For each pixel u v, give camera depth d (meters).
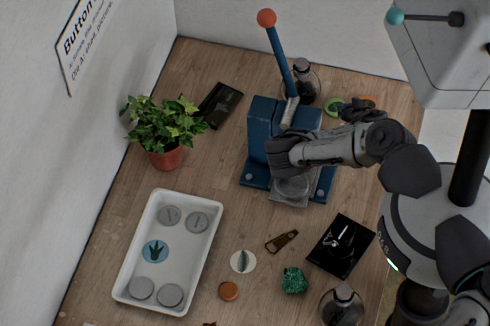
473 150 1.550
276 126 2.188
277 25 2.459
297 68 2.339
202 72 2.522
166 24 2.484
